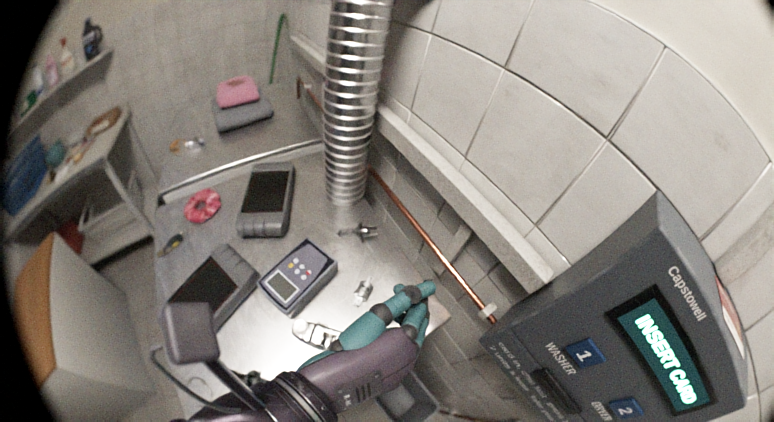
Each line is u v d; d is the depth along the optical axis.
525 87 0.246
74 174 0.353
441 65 0.333
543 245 0.305
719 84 0.071
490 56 0.264
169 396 0.622
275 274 0.381
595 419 0.171
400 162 0.523
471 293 0.428
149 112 0.889
